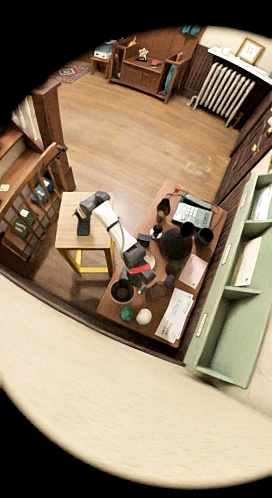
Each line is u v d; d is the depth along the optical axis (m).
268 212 0.813
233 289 0.672
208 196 2.287
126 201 1.973
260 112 2.046
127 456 0.099
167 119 2.440
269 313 0.537
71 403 0.139
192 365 0.595
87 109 2.118
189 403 0.307
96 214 0.693
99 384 0.226
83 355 0.329
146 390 0.295
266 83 2.076
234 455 0.145
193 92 2.583
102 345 0.541
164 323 1.051
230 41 1.720
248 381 0.469
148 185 2.093
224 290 0.704
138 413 0.189
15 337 0.206
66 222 1.038
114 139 2.116
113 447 0.103
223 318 0.750
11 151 1.203
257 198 0.935
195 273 1.179
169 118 2.456
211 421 0.242
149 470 0.090
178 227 1.115
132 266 0.768
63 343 0.333
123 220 1.916
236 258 0.832
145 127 2.294
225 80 2.091
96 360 0.343
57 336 0.358
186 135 2.451
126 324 0.996
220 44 1.797
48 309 0.656
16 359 0.152
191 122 2.553
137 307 1.036
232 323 0.685
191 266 1.182
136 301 1.042
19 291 0.623
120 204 1.946
